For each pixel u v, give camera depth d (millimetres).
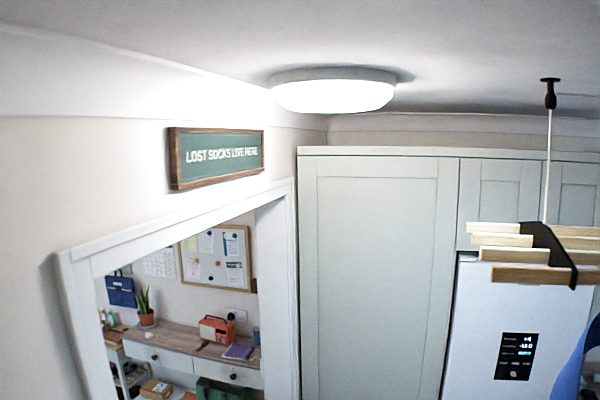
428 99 1166
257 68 662
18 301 397
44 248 439
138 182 623
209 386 2464
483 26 381
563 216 1169
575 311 1191
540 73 612
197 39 446
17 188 396
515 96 967
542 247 708
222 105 860
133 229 593
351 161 1358
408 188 1323
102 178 540
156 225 652
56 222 458
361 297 1452
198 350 2174
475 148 1219
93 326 510
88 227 516
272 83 754
